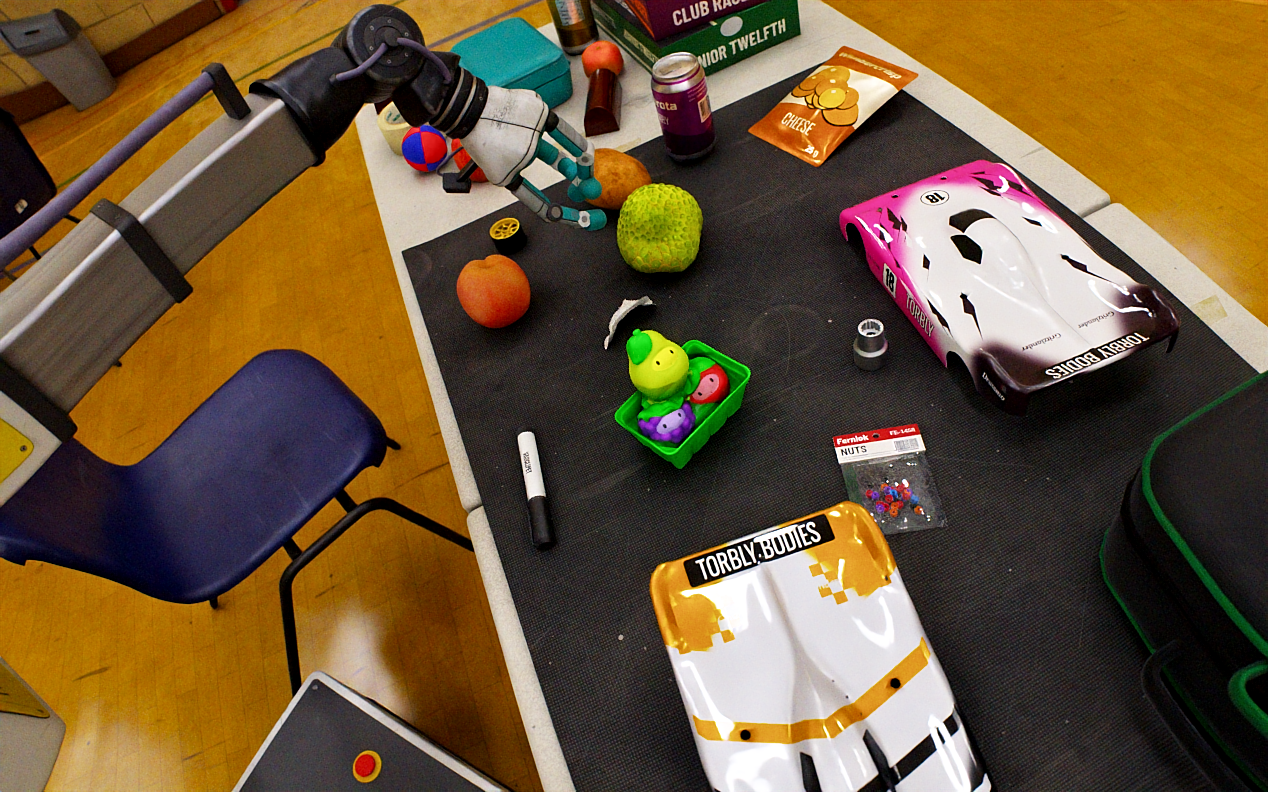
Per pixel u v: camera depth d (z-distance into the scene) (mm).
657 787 526
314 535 1692
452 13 3340
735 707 501
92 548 955
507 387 799
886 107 944
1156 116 1902
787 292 789
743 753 483
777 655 515
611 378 772
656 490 676
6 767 479
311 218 2532
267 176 570
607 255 894
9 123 2052
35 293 467
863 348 687
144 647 1605
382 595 1554
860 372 704
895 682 532
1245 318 640
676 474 682
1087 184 790
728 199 905
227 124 556
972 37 2302
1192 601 415
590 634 608
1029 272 657
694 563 556
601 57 1115
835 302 764
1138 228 736
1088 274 650
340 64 585
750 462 672
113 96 4127
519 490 712
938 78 965
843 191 865
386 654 1468
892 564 522
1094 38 2181
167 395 2138
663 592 547
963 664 528
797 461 661
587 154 726
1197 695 438
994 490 603
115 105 3998
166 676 1544
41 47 3844
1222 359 618
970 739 456
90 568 911
